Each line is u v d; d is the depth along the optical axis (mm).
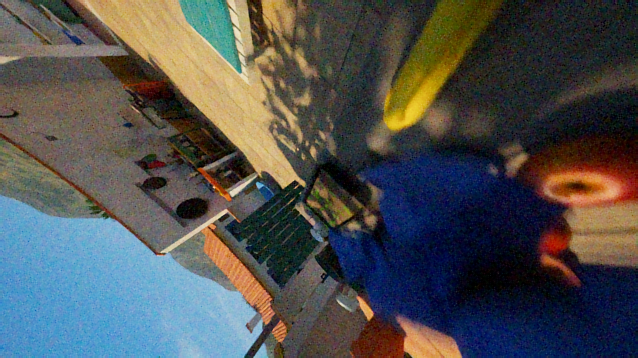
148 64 4124
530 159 223
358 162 452
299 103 1716
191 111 4437
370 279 70
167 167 4085
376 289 61
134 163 3959
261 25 1488
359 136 398
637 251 265
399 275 59
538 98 222
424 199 61
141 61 4293
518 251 64
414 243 56
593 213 260
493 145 265
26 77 4066
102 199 3600
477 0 161
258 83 1968
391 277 59
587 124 219
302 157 2321
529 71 215
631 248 266
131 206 3649
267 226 2302
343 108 382
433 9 229
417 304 65
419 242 57
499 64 222
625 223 253
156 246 3495
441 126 286
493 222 59
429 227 55
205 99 3329
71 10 4982
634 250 266
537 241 64
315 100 1554
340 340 903
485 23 190
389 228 66
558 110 221
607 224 261
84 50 4256
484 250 57
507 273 50
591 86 205
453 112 267
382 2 931
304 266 2165
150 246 3475
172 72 3519
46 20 4720
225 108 2997
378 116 340
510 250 60
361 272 74
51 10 4647
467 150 279
